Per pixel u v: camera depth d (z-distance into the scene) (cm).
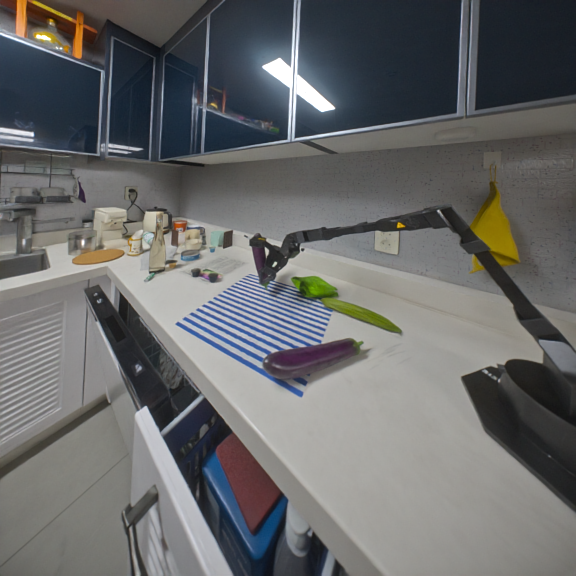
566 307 45.6
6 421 62.9
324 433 27.1
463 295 52.1
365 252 73.0
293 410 29.7
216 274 69.1
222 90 76.3
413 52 38.0
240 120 69.1
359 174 75.2
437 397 32.2
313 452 25.1
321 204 84.6
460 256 57.0
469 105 32.8
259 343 42.2
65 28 93.9
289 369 33.1
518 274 50.2
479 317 50.1
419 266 62.8
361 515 20.3
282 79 58.0
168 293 60.5
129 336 49.7
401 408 30.4
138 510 24.2
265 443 26.0
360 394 32.3
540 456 24.6
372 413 29.6
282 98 57.7
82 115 91.2
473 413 30.0
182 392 67.8
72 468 65.6
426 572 17.4
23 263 88.8
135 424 31.5
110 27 97.9
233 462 35.5
